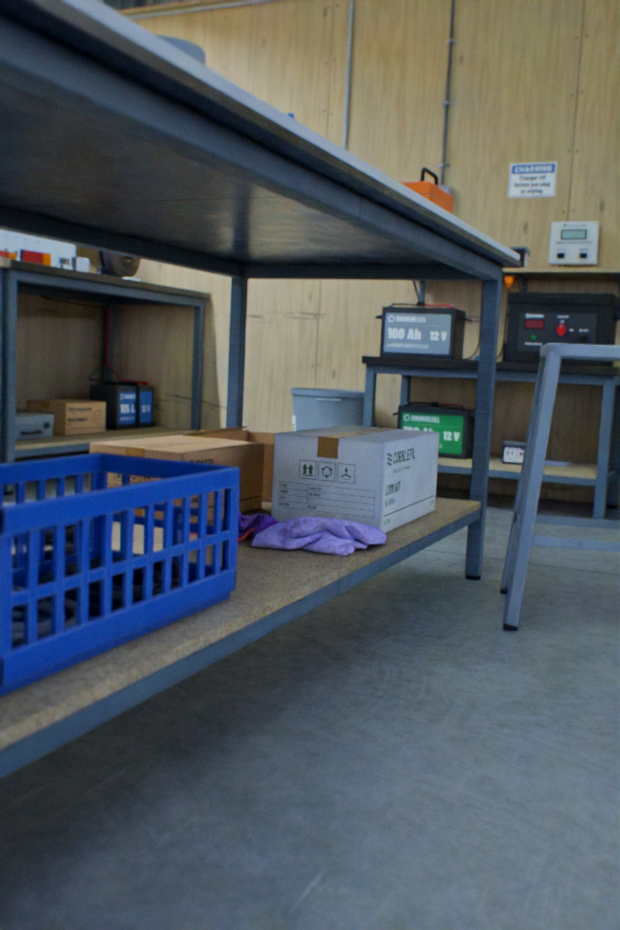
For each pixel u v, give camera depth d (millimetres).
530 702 1644
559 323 3651
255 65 4711
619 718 1588
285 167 1289
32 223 1951
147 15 4920
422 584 2499
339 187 1464
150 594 1186
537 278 4226
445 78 4322
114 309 5184
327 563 1668
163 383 5093
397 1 4385
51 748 941
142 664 1081
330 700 1608
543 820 1213
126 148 1283
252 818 1182
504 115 4226
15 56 805
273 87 4681
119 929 941
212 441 2203
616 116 4032
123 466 1447
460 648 1943
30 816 1160
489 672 1797
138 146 1267
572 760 1406
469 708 1601
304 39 4592
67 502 1015
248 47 4719
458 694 1667
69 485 4020
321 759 1367
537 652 1940
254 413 4878
